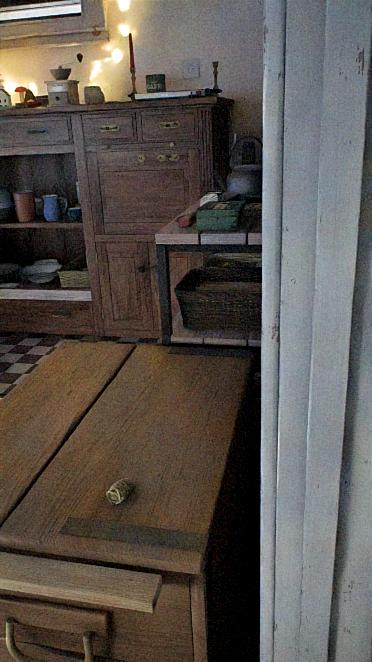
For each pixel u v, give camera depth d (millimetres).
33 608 774
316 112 381
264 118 396
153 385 1122
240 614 1097
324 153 378
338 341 427
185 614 727
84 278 2668
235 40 2489
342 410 448
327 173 382
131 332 2623
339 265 404
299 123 386
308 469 477
